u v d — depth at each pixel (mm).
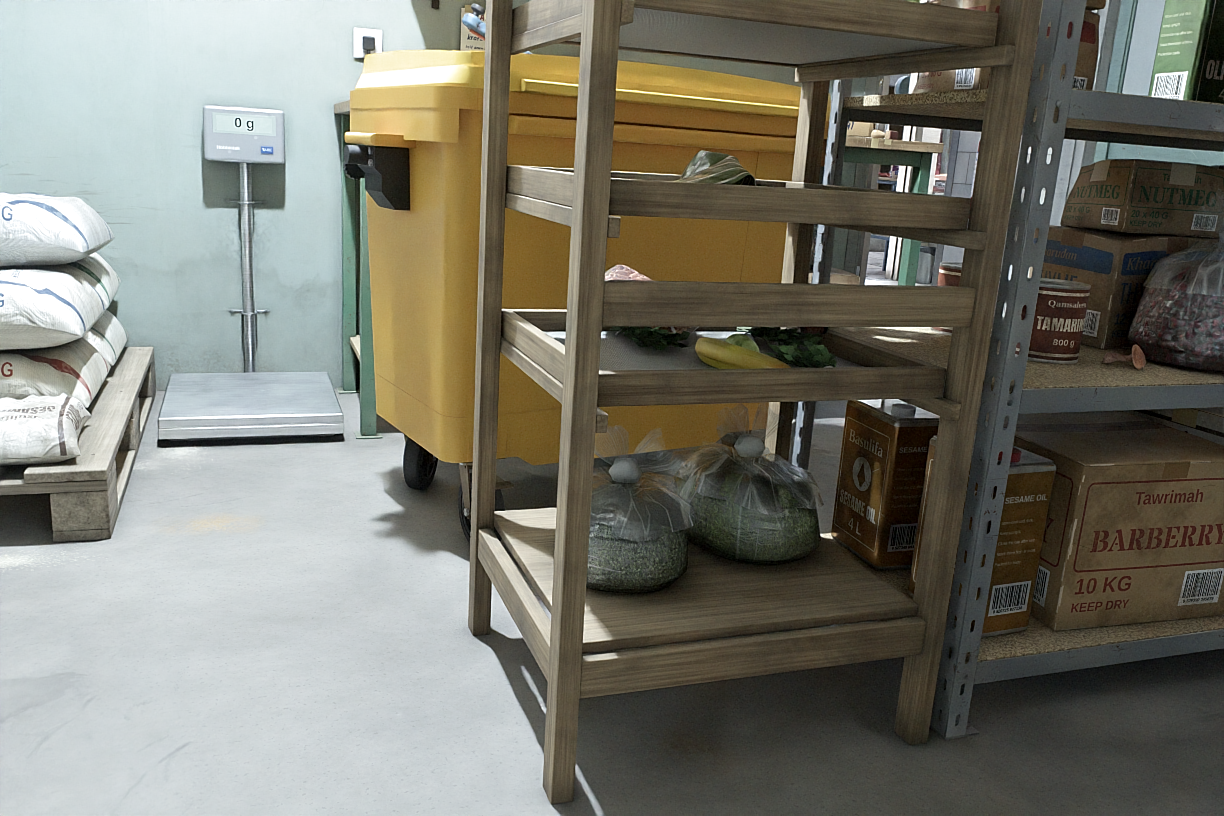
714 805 1275
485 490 1614
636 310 1130
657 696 1523
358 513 2187
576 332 1110
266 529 2067
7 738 1319
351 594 1798
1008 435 1352
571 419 1134
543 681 1545
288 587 1810
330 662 1561
